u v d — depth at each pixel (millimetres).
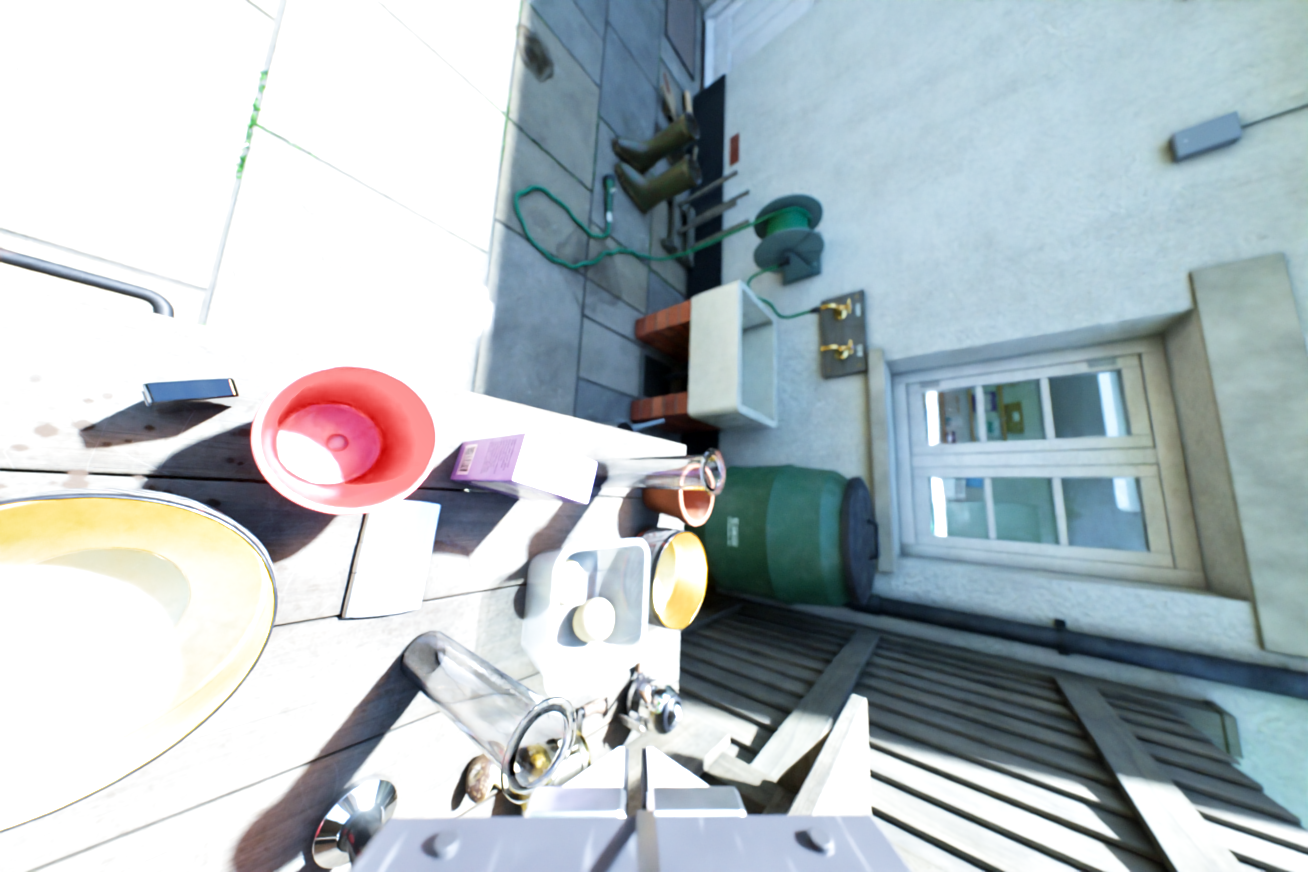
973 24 1611
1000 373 1553
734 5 2723
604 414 1763
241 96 881
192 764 254
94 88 725
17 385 214
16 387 214
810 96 2065
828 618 1604
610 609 498
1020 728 888
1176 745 849
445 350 1211
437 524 385
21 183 660
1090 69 1352
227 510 274
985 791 688
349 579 326
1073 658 1174
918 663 1235
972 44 1602
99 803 227
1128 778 698
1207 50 1184
